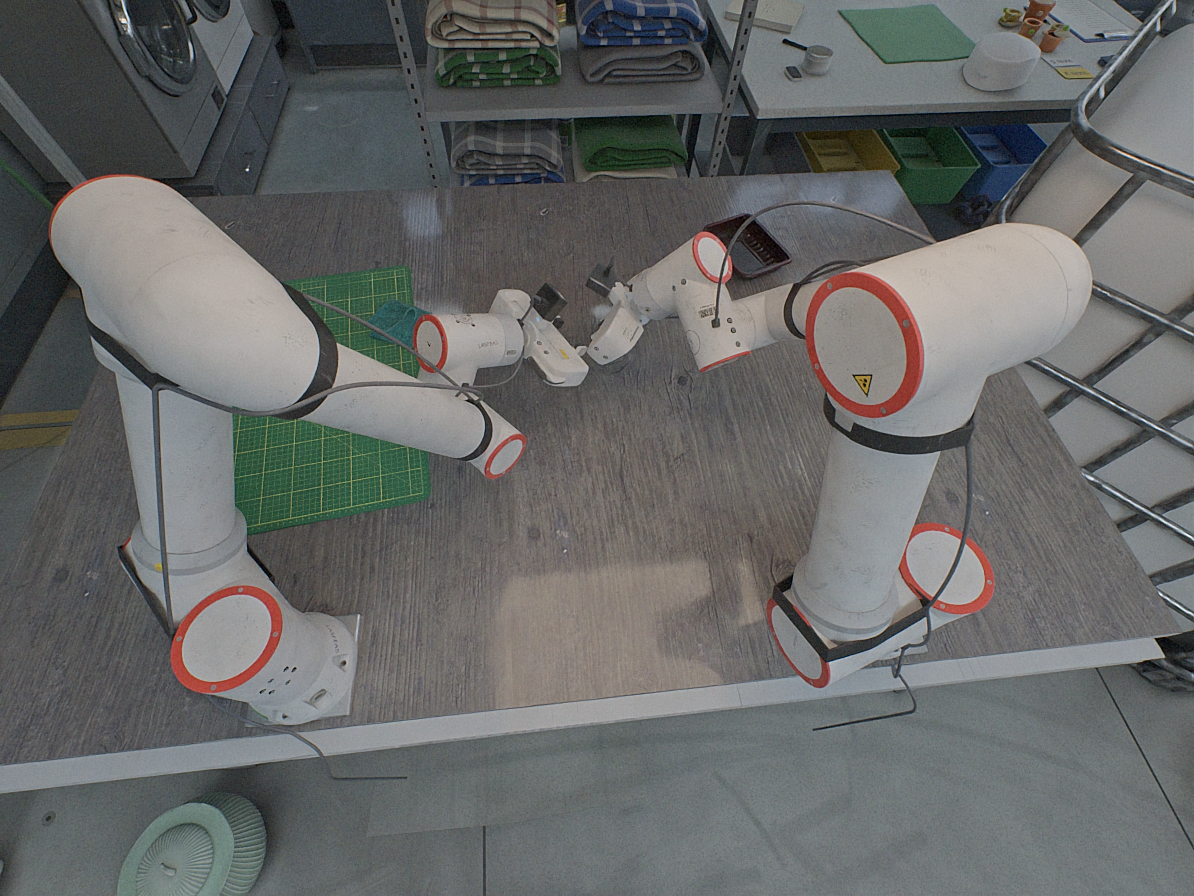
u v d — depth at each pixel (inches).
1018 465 40.69
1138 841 56.10
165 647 32.62
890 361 15.93
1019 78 63.69
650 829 55.52
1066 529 38.12
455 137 73.29
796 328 29.63
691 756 58.93
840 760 59.11
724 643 33.59
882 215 55.42
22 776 29.23
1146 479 51.34
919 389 15.57
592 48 64.54
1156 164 37.07
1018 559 36.89
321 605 34.11
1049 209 44.47
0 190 81.67
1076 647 34.14
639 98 63.70
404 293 47.93
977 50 64.29
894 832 55.94
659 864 54.08
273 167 110.00
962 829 56.22
